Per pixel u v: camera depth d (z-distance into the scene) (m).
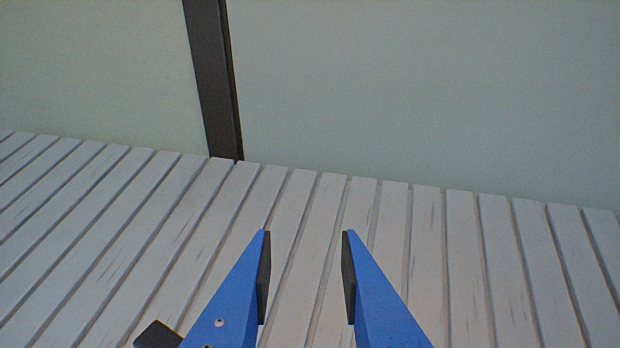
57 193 0.660
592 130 0.776
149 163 0.720
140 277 0.531
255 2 0.744
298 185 0.672
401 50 0.750
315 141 0.898
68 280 0.528
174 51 0.829
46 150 0.765
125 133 0.976
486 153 0.843
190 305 0.512
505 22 0.692
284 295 0.509
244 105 0.875
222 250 0.565
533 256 0.554
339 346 0.457
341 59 0.779
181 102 0.898
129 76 0.882
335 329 0.473
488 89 0.764
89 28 0.831
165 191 0.662
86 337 0.466
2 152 0.749
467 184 0.895
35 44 0.875
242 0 0.746
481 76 0.752
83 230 0.599
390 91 0.800
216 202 0.641
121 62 0.865
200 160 0.727
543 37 0.696
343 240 0.154
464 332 0.469
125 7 0.792
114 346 0.458
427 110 0.810
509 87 0.755
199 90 0.858
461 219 0.610
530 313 0.501
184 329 0.474
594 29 0.675
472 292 0.511
